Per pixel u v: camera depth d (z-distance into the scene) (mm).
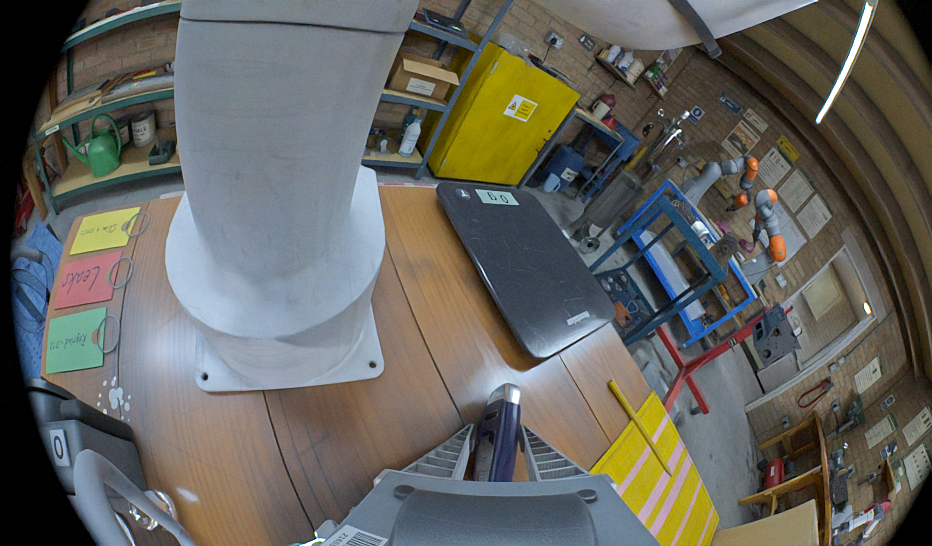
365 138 90
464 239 266
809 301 2513
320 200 82
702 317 2374
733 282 2314
